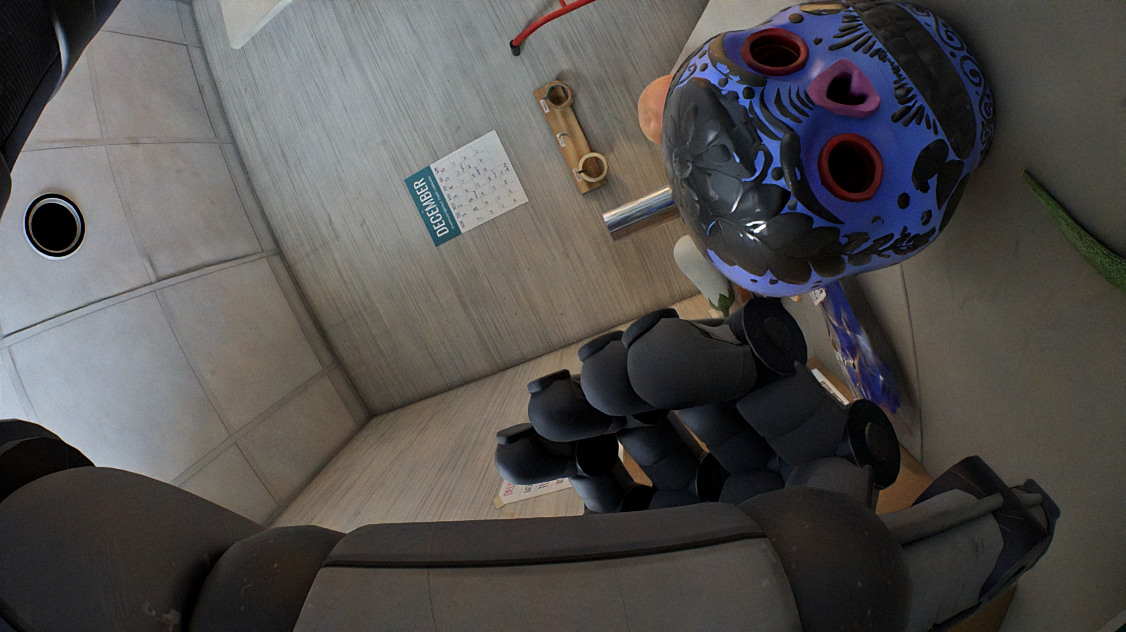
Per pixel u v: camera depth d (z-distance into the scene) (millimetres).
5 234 634
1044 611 85
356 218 1716
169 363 1124
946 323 160
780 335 62
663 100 377
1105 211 55
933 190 90
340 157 1650
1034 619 91
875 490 53
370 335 1864
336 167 1665
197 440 1125
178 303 1226
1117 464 57
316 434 1634
